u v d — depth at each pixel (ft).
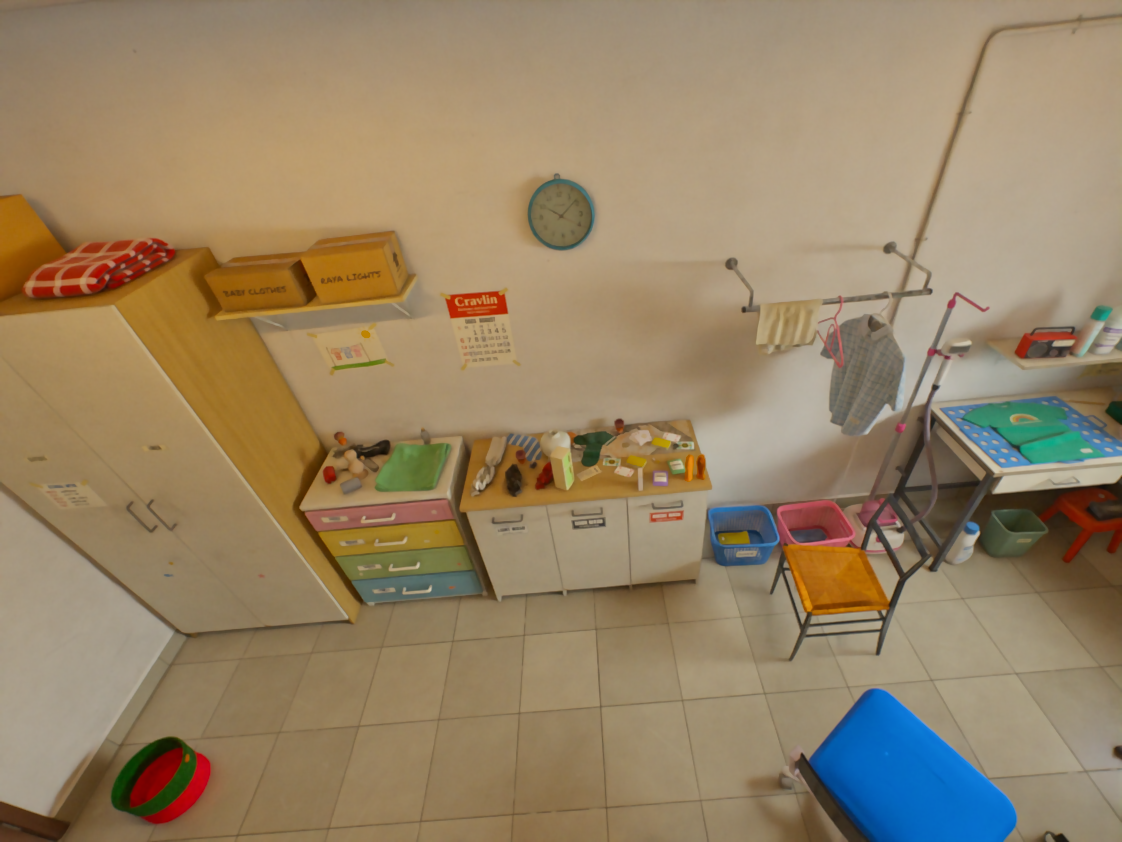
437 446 8.313
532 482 7.844
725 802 6.700
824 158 6.196
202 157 5.908
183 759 7.055
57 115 5.587
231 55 5.314
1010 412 8.302
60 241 6.447
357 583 8.970
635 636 8.636
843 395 7.444
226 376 6.629
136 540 7.444
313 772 7.417
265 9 5.090
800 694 7.674
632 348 7.824
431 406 8.381
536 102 5.697
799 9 5.266
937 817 4.917
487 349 7.721
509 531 7.997
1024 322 7.819
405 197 6.282
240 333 6.972
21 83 5.391
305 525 8.063
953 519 9.971
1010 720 7.158
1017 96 5.857
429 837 6.683
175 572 7.978
